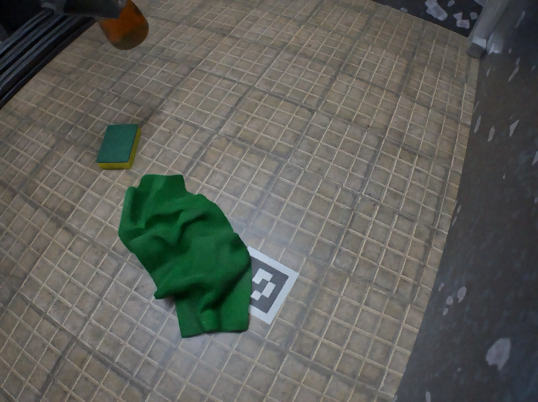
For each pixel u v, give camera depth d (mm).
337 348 419
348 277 462
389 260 473
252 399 391
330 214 504
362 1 777
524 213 284
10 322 421
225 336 426
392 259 473
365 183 529
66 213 501
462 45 712
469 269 360
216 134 569
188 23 719
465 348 286
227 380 401
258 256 474
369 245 483
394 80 639
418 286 455
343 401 389
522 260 256
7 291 441
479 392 228
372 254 477
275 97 609
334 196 518
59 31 663
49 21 689
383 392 393
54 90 628
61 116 594
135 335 423
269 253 477
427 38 715
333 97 611
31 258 466
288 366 410
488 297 289
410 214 506
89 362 404
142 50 676
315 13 741
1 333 413
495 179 386
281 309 442
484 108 537
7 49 654
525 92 373
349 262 471
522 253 261
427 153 559
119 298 444
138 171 536
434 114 601
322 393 394
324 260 473
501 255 298
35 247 474
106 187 522
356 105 604
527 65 390
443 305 388
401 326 431
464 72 664
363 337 425
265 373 406
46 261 465
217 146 557
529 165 306
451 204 514
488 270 313
